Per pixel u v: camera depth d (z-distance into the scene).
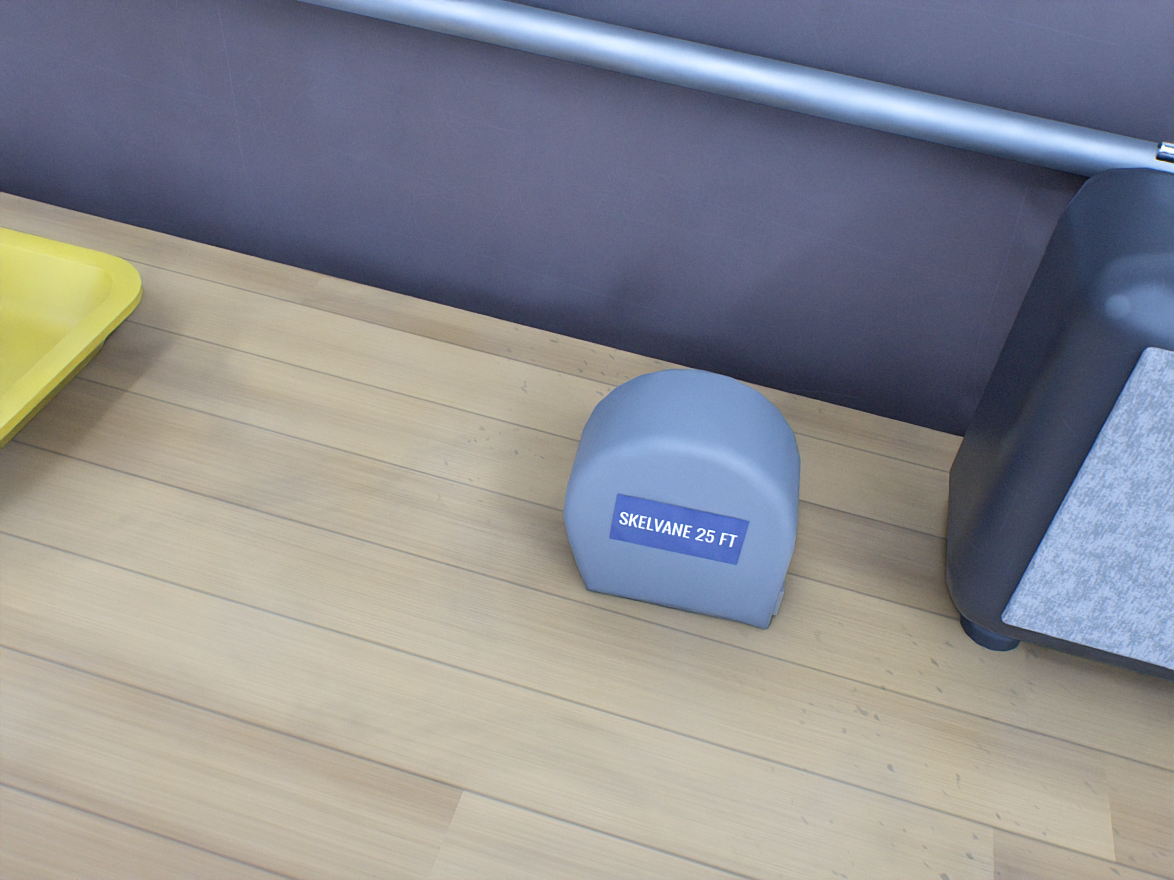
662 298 0.524
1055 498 0.332
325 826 0.315
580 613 0.383
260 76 0.508
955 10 0.415
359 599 0.377
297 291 0.504
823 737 0.356
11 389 0.390
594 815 0.327
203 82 0.517
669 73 0.438
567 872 0.313
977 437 0.382
